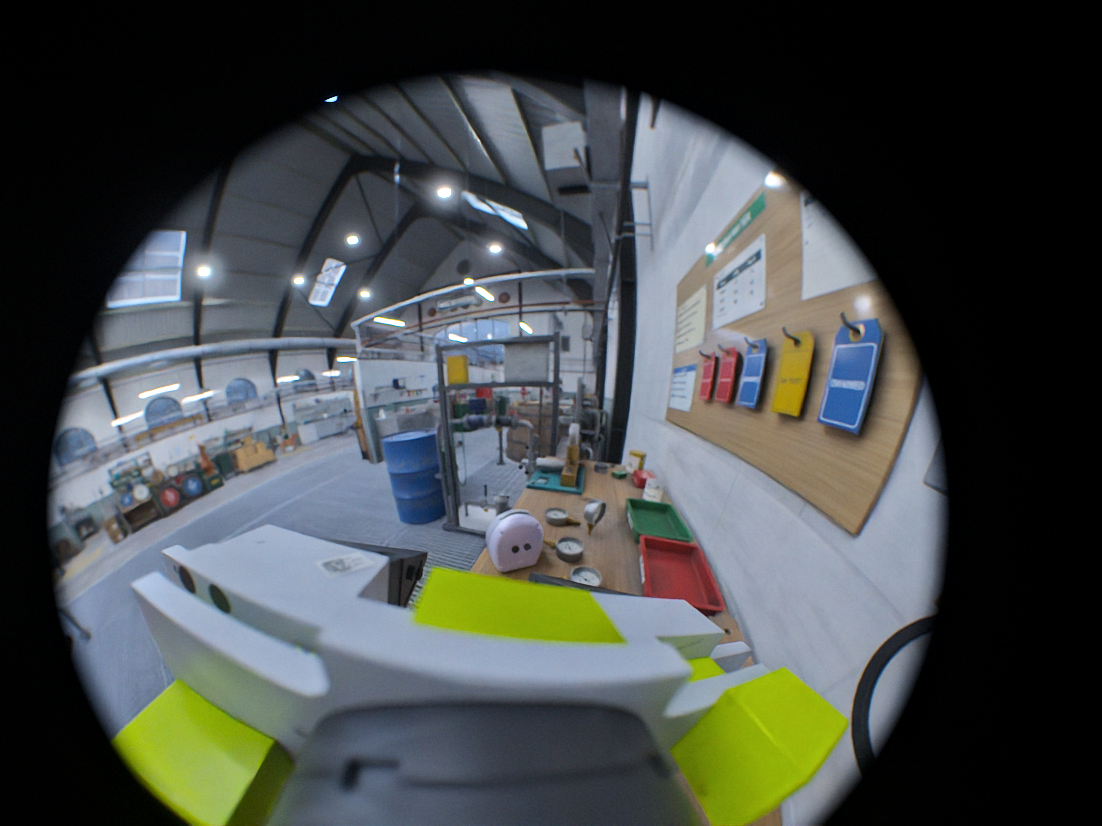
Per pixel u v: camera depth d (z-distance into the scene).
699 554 0.440
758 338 0.257
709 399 0.499
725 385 0.387
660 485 0.701
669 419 0.839
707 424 0.520
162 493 2.751
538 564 0.506
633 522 0.566
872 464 0.086
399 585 0.076
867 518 0.096
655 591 0.405
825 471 0.157
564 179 0.886
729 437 0.412
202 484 3.804
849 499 0.120
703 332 0.473
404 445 1.949
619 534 0.590
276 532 0.051
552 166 0.771
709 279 0.365
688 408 0.638
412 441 1.952
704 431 0.539
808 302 0.118
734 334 0.332
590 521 0.548
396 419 3.941
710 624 0.054
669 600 0.067
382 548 0.089
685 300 0.546
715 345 0.425
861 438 0.097
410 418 4.267
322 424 8.829
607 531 0.604
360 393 3.710
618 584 0.439
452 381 1.582
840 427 0.119
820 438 0.162
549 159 0.732
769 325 0.217
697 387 0.567
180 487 3.288
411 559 0.086
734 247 0.220
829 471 0.150
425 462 2.102
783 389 0.212
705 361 0.472
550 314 8.946
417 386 5.032
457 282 10.985
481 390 7.663
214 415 5.131
